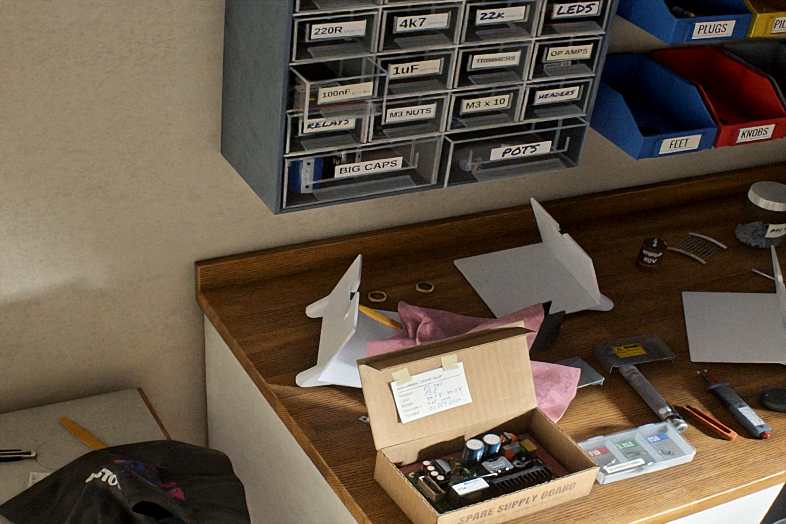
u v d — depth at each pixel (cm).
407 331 133.5
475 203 153.0
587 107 128.0
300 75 118.3
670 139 133.8
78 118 118.9
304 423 123.0
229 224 138.0
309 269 146.6
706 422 126.8
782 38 155.2
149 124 123.3
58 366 142.2
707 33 124.0
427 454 117.8
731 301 146.7
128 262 135.5
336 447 120.2
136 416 142.6
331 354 124.7
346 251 147.1
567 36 119.3
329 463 118.1
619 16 140.2
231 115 123.4
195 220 135.4
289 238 143.7
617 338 139.9
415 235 150.2
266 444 136.1
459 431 117.4
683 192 167.1
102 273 135.0
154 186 129.4
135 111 121.4
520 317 130.0
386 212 147.5
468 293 145.5
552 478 116.8
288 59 106.9
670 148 134.9
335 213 144.0
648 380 133.5
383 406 112.8
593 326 141.6
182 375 152.7
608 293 147.8
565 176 156.6
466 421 117.2
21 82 112.8
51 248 129.2
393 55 124.3
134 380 149.6
